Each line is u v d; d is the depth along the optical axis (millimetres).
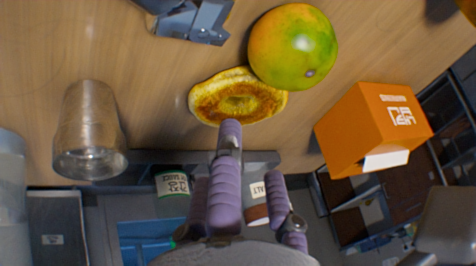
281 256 102
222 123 199
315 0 268
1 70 234
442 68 440
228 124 194
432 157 2201
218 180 136
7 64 231
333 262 3407
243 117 369
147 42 268
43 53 238
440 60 415
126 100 334
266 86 326
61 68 262
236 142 177
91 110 266
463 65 1708
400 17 309
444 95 2038
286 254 104
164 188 449
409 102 444
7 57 224
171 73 315
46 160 400
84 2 209
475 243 68
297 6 243
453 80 1846
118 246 2558
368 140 403
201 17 214
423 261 82
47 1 194
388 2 284
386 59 382
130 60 282
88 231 2490
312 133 539
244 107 360
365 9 289
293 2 266
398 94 442
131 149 430
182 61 303
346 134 443
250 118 372
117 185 480
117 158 308
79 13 216
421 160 2174
